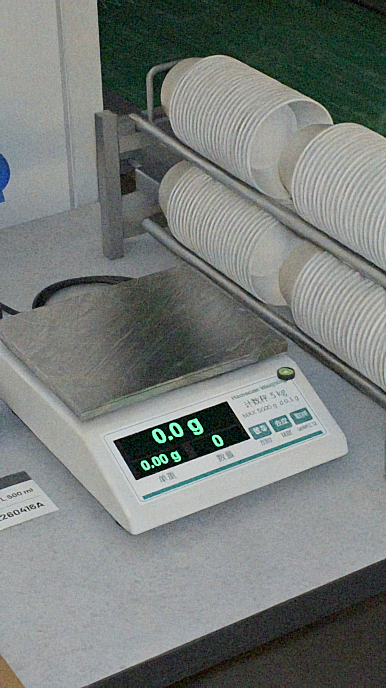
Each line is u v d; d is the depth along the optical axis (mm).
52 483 1452
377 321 1465
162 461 1374
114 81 2180
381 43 2290
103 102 2097
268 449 1407
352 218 1431
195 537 1375
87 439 1375
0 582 1327
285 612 1300
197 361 1442
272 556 1348
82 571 1337
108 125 1765
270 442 1412
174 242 1795
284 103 1559
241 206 1665
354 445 1495
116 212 1823
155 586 1317
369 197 1412
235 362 1447
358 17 2397
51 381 1418
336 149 1474
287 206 1650
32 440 1517
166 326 1501
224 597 1302
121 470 1361
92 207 1982
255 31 2352
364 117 2041
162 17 2421
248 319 1509
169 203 1754
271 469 1398
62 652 1247
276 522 1391
